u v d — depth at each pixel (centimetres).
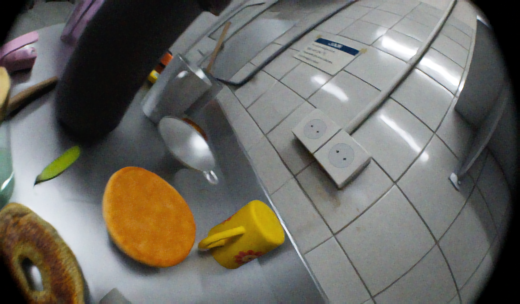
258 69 60.2
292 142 39.4
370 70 33.5
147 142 27.4
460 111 14.3
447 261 8.9
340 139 29.1
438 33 19.2
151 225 13.1
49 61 10.2
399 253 16.7
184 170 32.0
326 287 21.4
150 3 9.6
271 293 23.9
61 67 13.3
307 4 69.5
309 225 29.0
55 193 8.0
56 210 7.3
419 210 17.4
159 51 15.3
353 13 45.5
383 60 31.8
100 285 7.0
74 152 12.3
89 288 5.8
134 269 11.4
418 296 9.6
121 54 11.6
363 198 25.1
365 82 33.5
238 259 21.3
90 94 11.9
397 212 20.1
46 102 9.6
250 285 22.4
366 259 20.0
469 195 10.1
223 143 50.9
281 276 25.2
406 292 11.9
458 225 10.1
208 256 21.3
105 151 17.6
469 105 10.8
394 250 17.6
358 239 22.6
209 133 58.0
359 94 33.4
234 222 22.7
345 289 19.3
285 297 22.6
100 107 13.9
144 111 31.7
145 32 11.6
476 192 8.6
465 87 10.2
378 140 27.2
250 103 55.3
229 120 56.7
